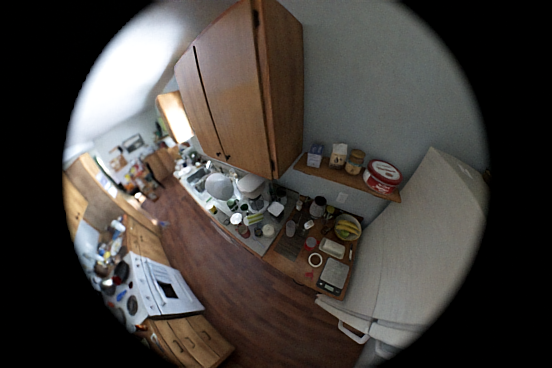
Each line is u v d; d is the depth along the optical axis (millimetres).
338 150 510
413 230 257
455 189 121
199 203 1106
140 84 670
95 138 1013
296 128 557
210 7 210
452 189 132
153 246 1098
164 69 683
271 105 336
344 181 494
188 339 299
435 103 193
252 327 720
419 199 276
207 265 1293
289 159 596
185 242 1545
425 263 145
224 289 1060
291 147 573
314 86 466
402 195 400
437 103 186
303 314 820
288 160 589
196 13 216
